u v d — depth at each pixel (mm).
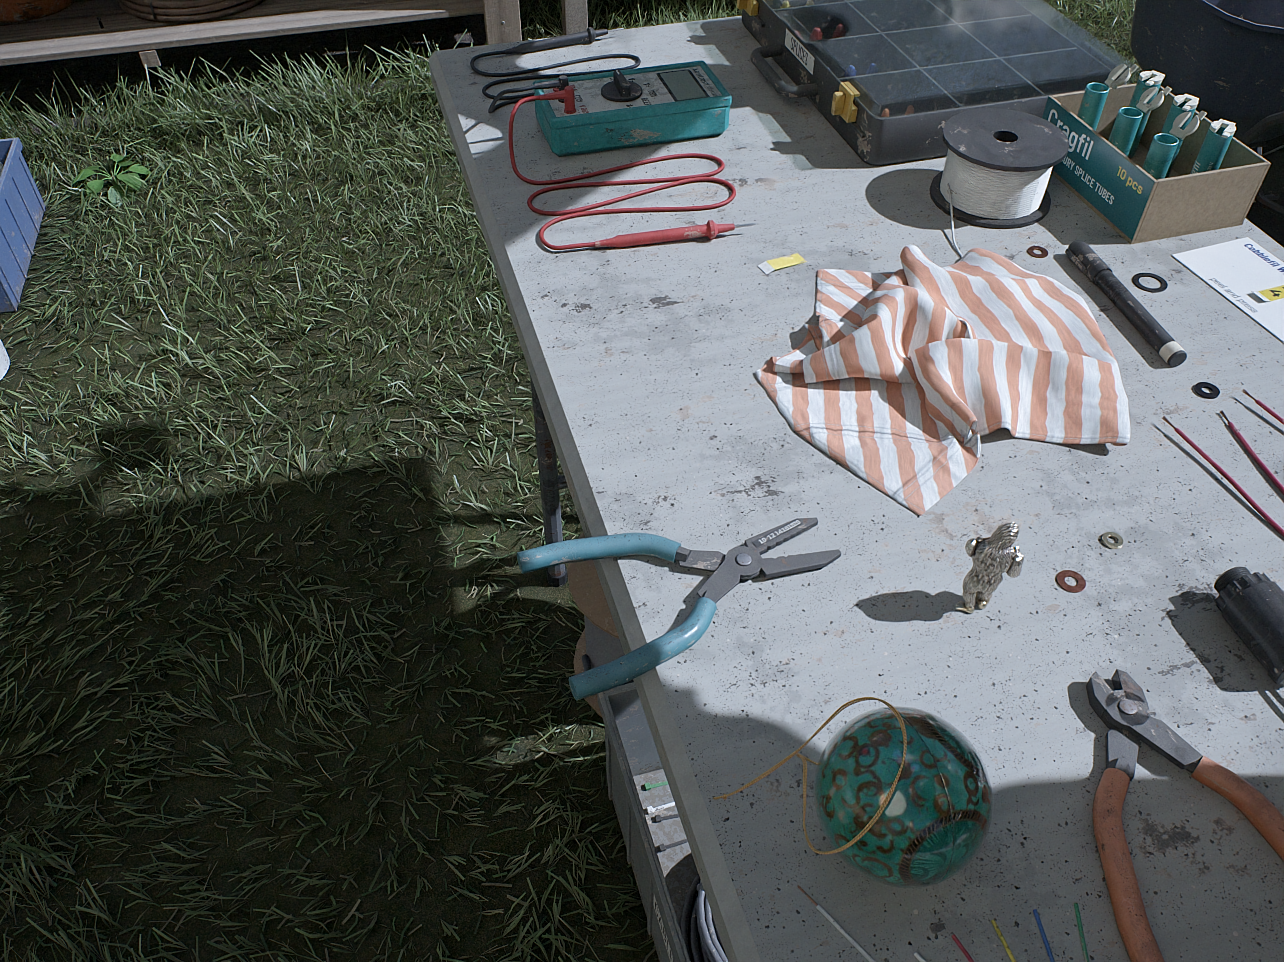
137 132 2456
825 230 846
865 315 717
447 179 2349
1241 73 1659
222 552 1575
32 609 1495
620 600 587
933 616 573
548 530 1447
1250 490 641
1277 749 516
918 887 440
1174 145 800
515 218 857
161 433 1759
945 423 673
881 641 561
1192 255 820
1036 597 583
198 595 1518
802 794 499
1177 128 808
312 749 1343
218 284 2040
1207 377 717
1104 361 703
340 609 1500
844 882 469
